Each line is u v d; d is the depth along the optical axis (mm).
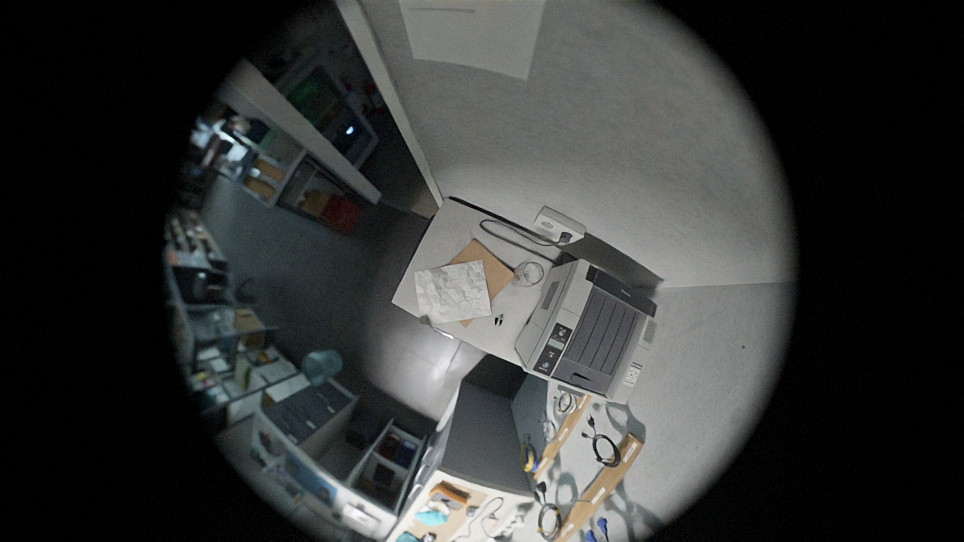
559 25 107
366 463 885
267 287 1526
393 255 1555
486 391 1360
